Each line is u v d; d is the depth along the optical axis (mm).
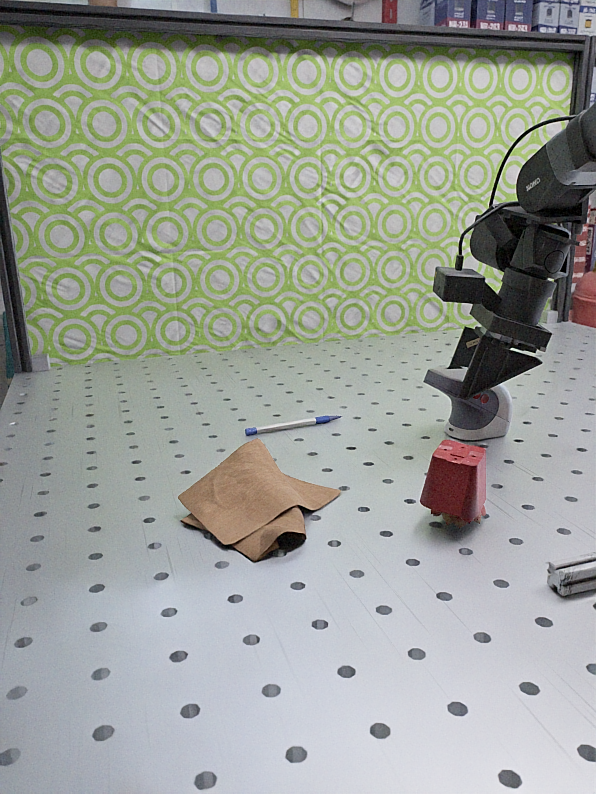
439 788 338
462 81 1332
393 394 1011
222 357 1276
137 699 404
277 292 1333
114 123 1156
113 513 646
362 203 1337
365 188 1330
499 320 738
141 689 412
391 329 1436
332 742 368
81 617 485
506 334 743
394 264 1396
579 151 649
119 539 596
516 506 640
